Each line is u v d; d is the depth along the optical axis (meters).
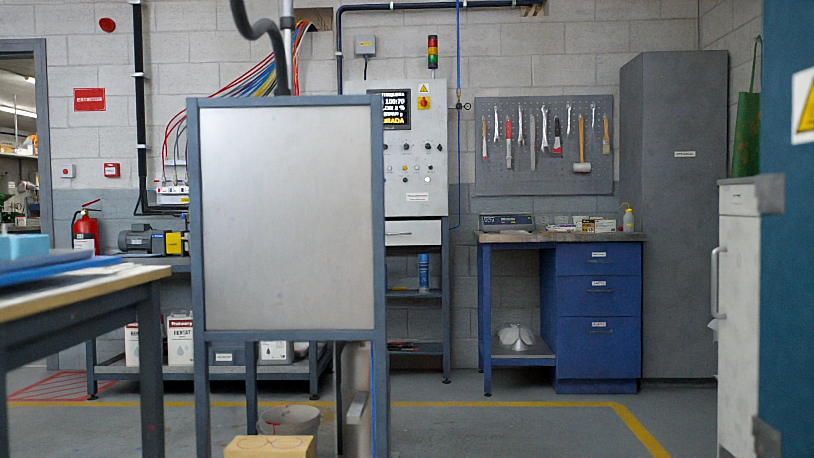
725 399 2.242
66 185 4.103
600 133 3.918
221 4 4.004
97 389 3.544
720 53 3.432
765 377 1.313
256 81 3.888
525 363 3.458
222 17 4.008
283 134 1.841
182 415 3.230
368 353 2.136
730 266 2.192
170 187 3.967
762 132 1.314
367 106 1.827
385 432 1.859
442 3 3.839
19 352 1.336
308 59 3.999
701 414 3.137
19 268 1.322
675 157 3.469
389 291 3.865
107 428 3.056
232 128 1.847
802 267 1.175
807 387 1.164
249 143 1.847
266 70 3.877
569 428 2.970
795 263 1.198
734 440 2.177
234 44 4.013
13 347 1.318
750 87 3.092
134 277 1.682
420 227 3.683
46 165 4.089
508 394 3.505
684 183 3.473
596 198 3.965
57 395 3.603
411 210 3.673
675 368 3.524
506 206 3.988
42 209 4.105
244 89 3.955
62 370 4.154
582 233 3.425
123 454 2.732
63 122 4.084
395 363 4.067
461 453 2.692
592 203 3.965
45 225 4.109
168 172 4.070
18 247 1.460
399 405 3.341
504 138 3.944
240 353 3.562
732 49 3.444
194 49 4.025
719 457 2.292
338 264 1.853
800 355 1.185
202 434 1.883
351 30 3.977
